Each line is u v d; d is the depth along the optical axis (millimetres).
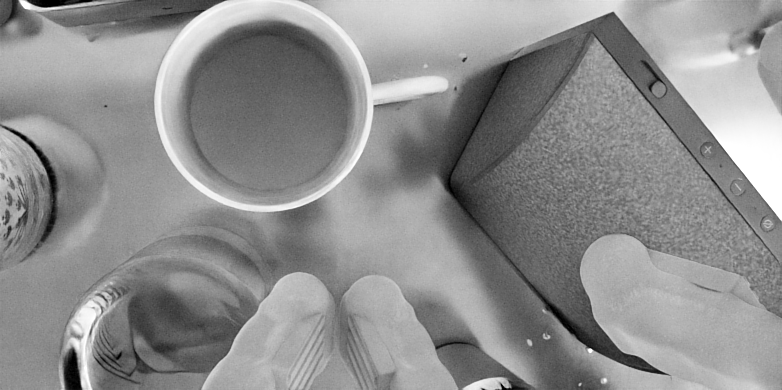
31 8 414
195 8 465
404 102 497
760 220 386
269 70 479
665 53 519
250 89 478
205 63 466
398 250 501
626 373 524
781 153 533
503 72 505
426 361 240
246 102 478
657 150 379
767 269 388
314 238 493
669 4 518
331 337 264
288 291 252
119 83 474
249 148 480
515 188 423
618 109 376
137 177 478
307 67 482
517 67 475
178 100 419
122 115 475
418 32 497
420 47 497
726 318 176
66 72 470
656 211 387
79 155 473
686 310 186
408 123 498
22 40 466
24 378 473
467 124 503
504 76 496
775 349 165
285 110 482
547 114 385
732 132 528
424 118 499
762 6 527
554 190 406
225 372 230
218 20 384
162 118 363
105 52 472
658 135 378
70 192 473
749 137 529
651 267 198
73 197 473
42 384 475
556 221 419
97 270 477
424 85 394
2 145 415
